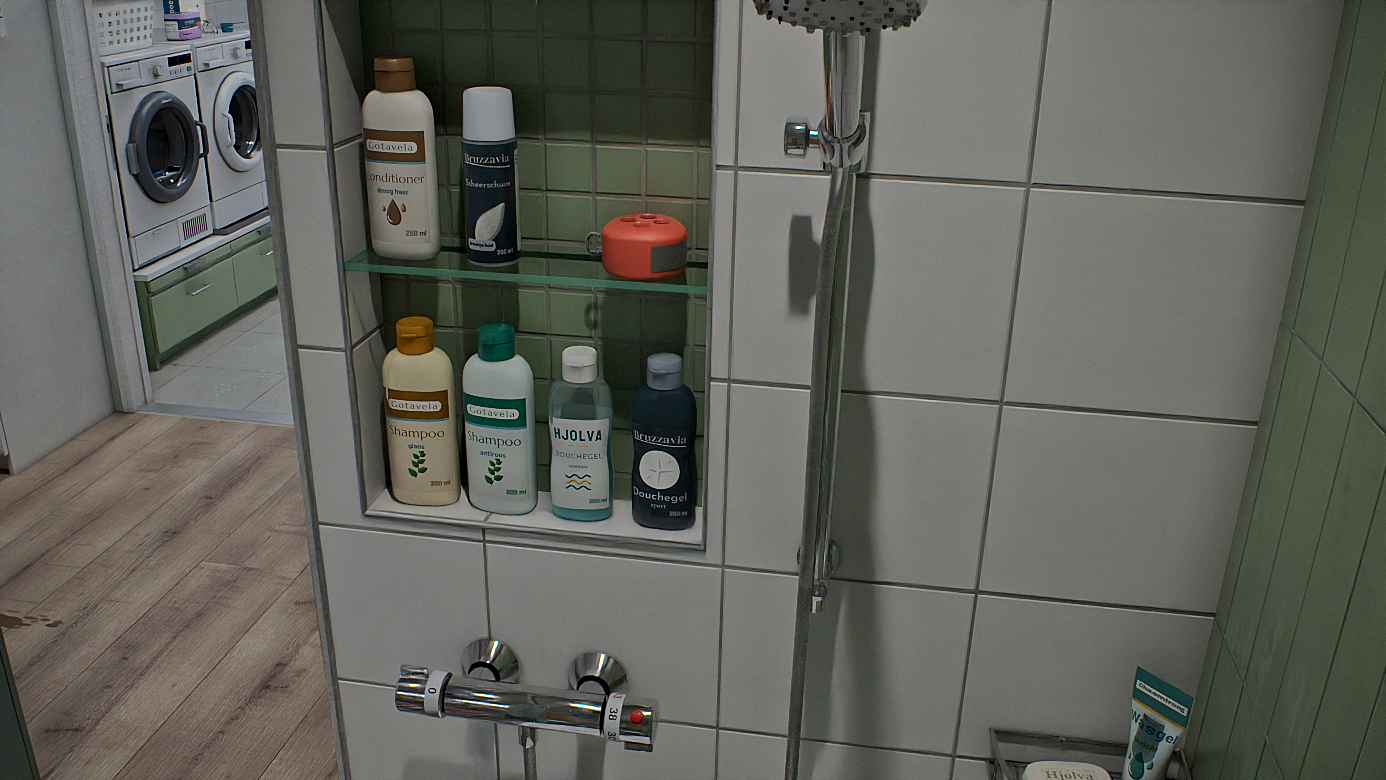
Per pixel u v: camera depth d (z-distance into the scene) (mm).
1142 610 1115
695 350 1185
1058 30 936
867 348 1064
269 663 3000
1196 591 1098
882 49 965
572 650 1246
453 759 1332
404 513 1218
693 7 1060
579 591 1216
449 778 1344
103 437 4252
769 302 1064
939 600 1148
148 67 4681
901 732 1214
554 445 1190
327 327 1151
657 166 1121
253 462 4087
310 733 2748
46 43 3917
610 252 1085
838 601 1168
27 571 3379
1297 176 945
